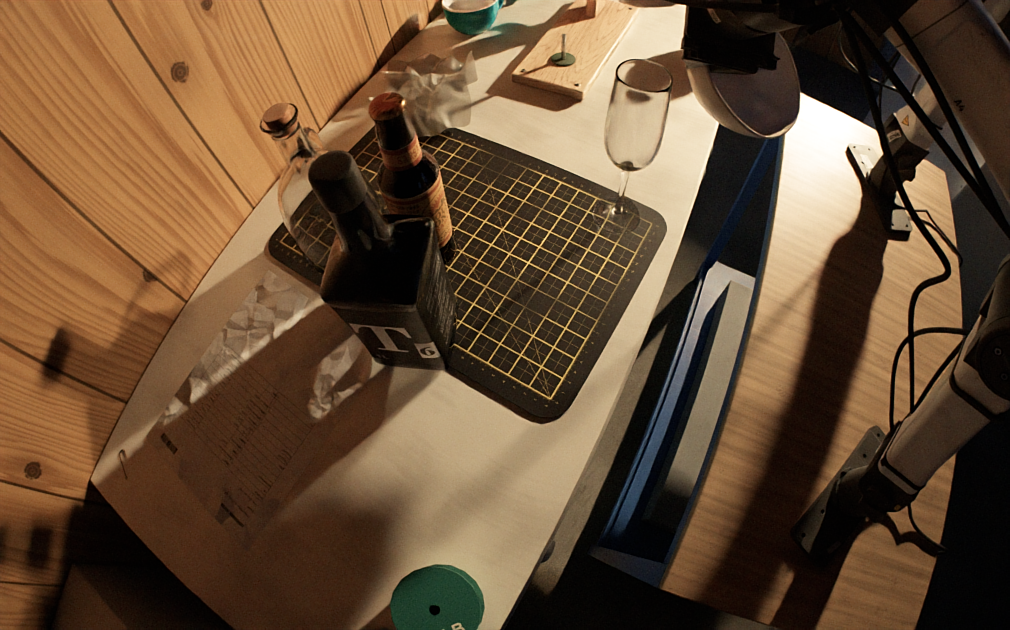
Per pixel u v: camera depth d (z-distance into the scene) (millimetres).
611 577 1165
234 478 475
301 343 535
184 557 439
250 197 619
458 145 636
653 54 705
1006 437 1114
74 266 392
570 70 668
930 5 118
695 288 1363
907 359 531
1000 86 114
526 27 757
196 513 460
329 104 679
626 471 1280
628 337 507
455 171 616
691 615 1094
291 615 412
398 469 470
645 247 547
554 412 479
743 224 1574
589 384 490
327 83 651
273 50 525
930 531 429
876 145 697
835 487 465
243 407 508
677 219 563
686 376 1222
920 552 421
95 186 382
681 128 627
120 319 480
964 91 135
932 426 278
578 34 711
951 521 1050
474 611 378
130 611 468
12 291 321
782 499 485
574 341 508
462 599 384
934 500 445
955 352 276
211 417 506
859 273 592
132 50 345
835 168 676
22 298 335
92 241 405
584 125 639
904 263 592
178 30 383
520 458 465
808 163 682
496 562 426
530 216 577
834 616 414
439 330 447
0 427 334
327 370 519
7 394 339
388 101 355
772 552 461
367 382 510
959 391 231
